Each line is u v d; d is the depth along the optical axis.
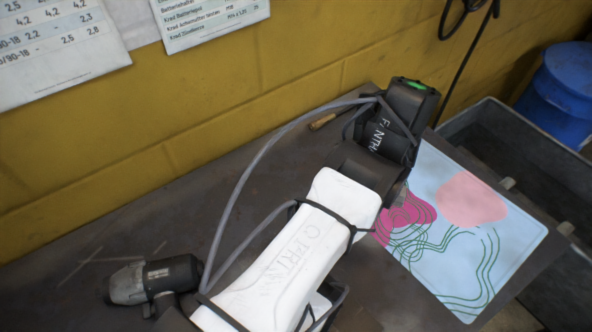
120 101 0.611
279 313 0.239
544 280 1.171
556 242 0.716
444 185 0.800
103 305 0.654
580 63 1.505
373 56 0.959
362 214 0.302
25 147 0.570
